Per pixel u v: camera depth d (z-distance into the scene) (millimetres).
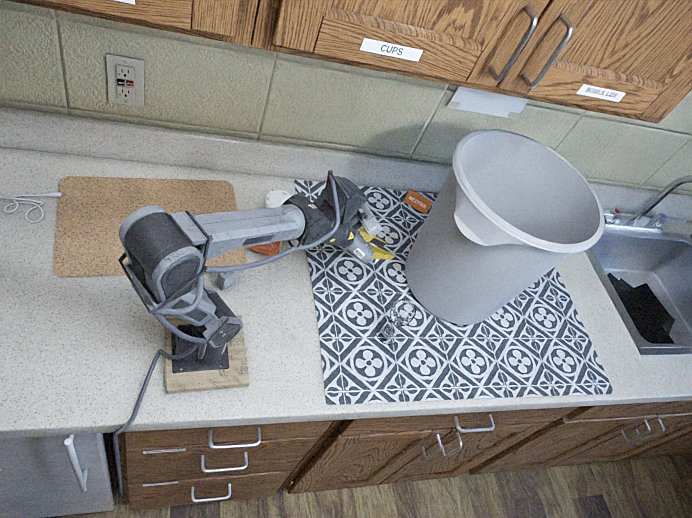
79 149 1138
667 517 2092
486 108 1248
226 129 1183
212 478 1311
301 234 781
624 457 2017
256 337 1009
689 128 1430
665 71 831
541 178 1121
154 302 613
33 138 1096
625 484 2128
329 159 1282
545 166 1104
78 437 983
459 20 700
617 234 1601
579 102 845
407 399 1022
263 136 1217
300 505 1701
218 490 1418
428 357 1099
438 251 1050
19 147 1109
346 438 1204
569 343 1250
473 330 1183
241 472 1303
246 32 680
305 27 665
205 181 1215
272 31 684
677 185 1510
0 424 787
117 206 1095
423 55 726
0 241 970
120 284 991
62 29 941
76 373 866
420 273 1129
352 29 677
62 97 1052
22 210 1025
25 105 1054
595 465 2140
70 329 909
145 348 928
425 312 1173
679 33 775
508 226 882
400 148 1318
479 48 733
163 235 569
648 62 811
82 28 945
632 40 772
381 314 1132
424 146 1326
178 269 570
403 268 1236
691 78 841
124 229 577
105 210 1080
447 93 1199
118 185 1130
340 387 994
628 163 1513
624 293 1644
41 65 990
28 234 997
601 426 1556
